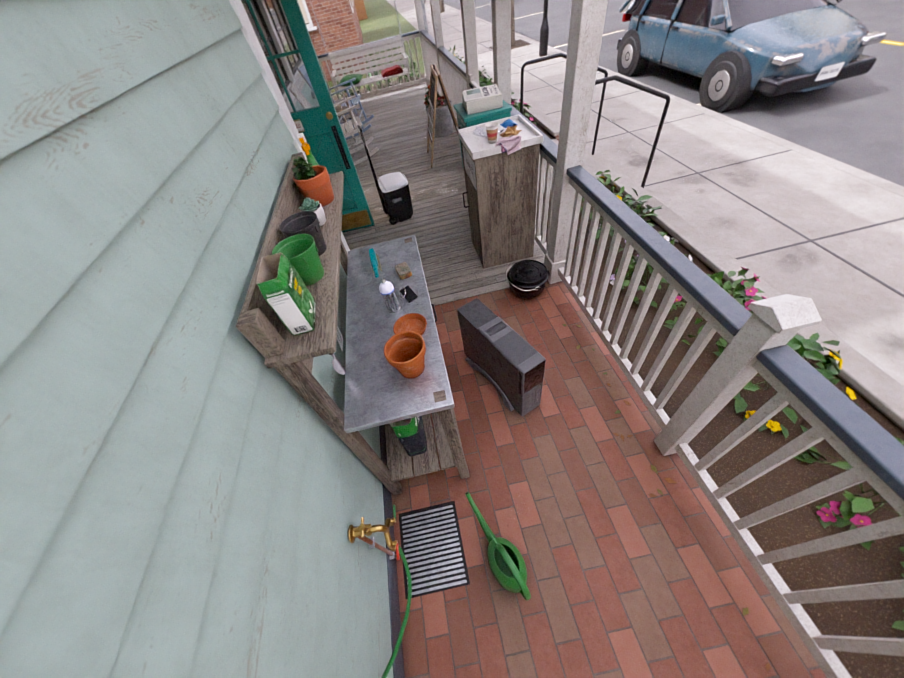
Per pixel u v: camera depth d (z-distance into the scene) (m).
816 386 0.974
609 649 1.342
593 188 1.855
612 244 1.812
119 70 0.657
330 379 1.407
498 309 2.647
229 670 0.578
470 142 2.429
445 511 1.765
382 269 1.794
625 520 1.611
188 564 0.552
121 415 0.509
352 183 3.407
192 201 0.788
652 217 3.007
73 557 0.408
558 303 2.582
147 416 0.547
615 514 1.634
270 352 0.882
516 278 2.547
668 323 2.215
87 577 0.414
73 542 0.412
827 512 1.479
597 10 1.532
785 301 1.007
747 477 1.287
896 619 1.271
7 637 0.341
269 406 0.900
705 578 1.430
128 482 0.490
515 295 2.715
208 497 0.625
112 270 0.550
